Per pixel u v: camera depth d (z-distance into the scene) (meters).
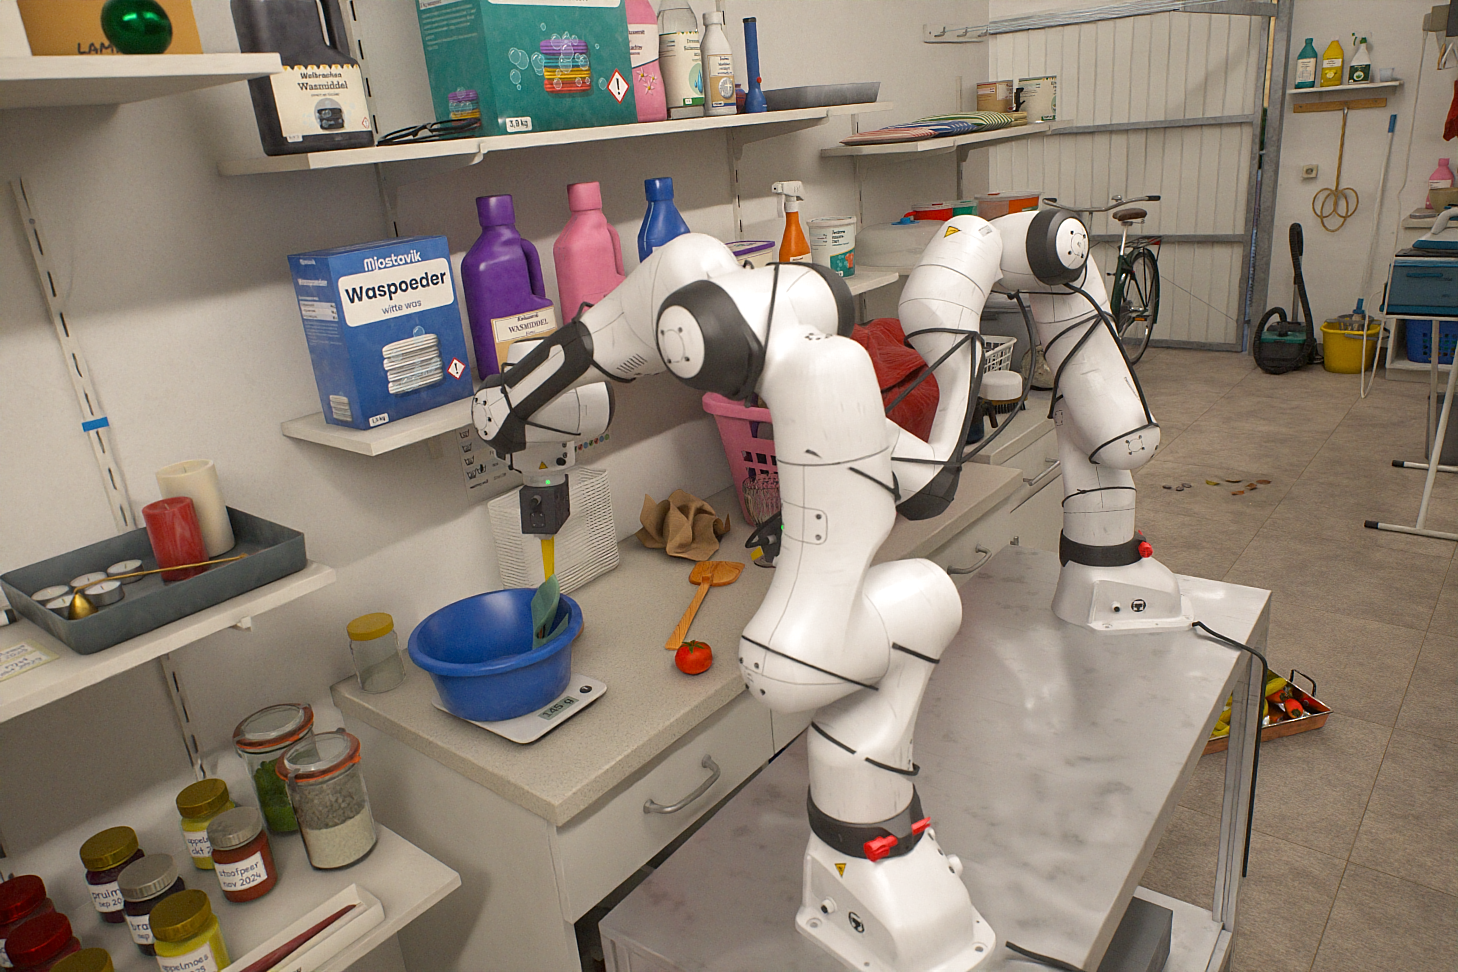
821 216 2.441
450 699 1.427
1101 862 1.166
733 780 1.611
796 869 1.199
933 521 2.019
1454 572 3.507
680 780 1.505
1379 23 5.553
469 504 1.765
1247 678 1.779
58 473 1.272
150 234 1.312
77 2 0.994
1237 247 6.333
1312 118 5.886
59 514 1.279
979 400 2.397
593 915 1.941
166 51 1.061
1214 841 2.381
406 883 1.344
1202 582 1.787
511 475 1.827
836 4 2.360
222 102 1.355
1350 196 5.889
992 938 1.064
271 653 1.526
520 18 1.451
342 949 1.242
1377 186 5.792
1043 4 6.620
